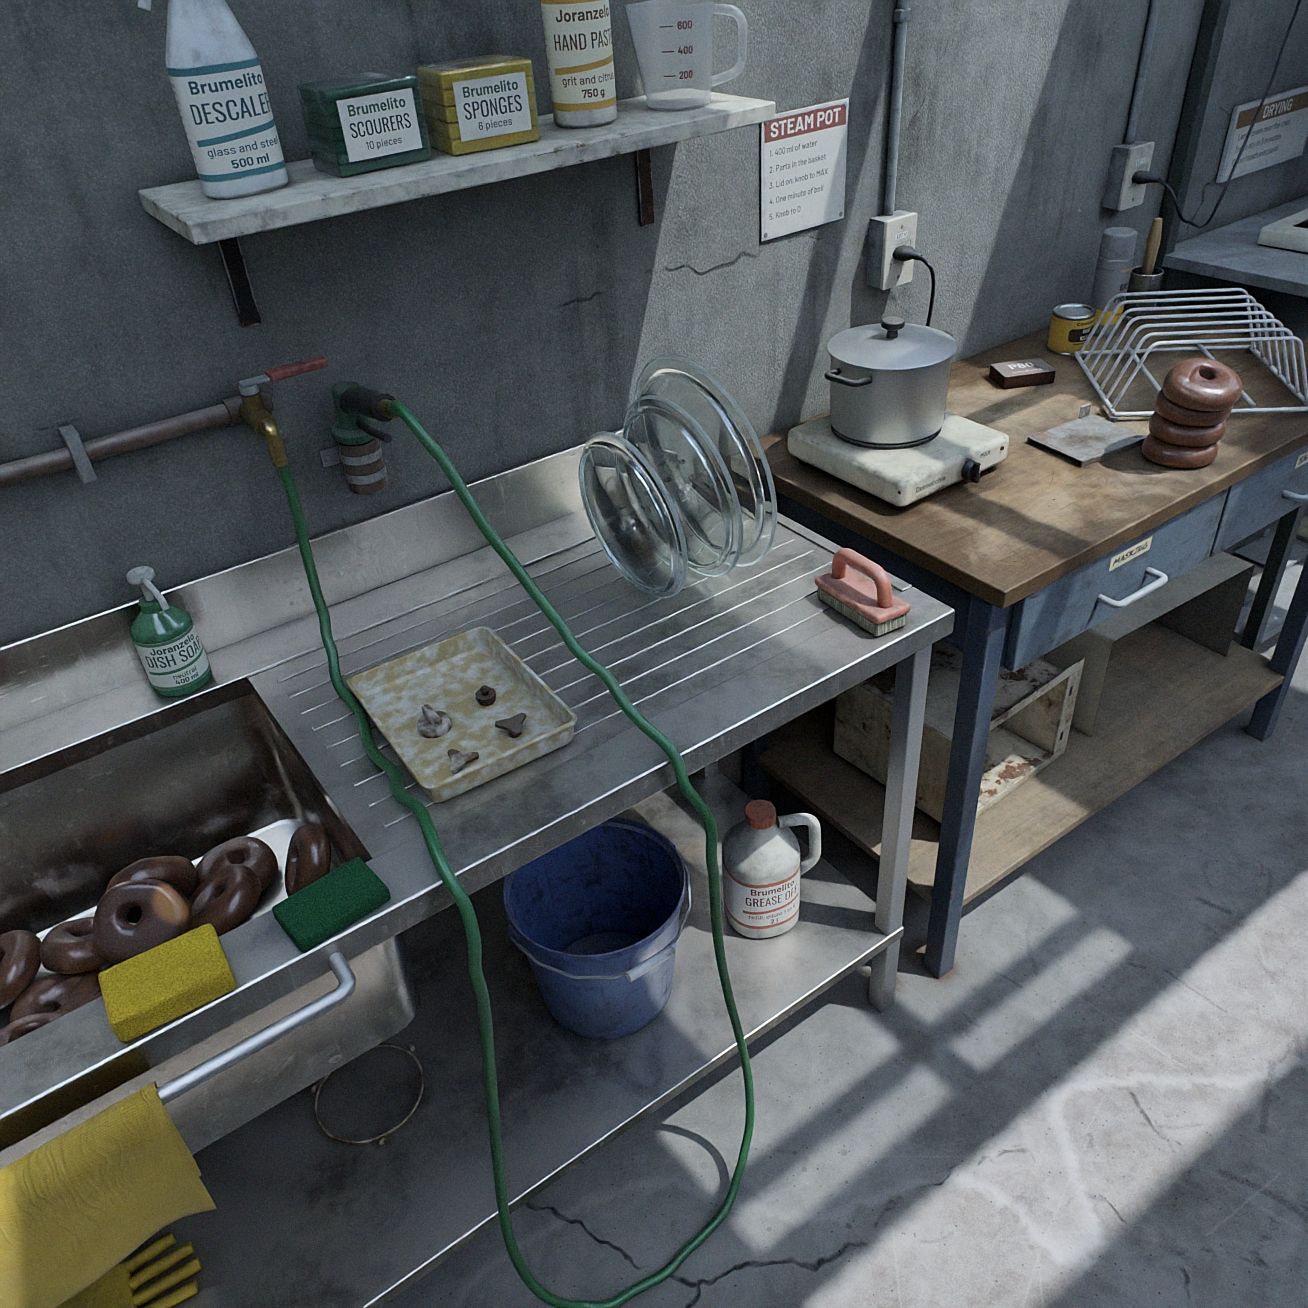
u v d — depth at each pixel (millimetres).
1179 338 2178
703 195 1639
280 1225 1513
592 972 1577
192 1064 1121
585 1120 1607
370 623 1524
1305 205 2572
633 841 1768
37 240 1174
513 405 1609
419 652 1408
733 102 1417
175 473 1367
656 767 1241
